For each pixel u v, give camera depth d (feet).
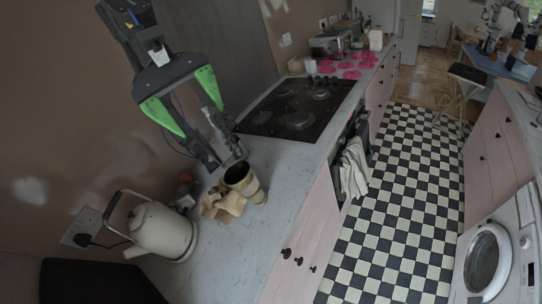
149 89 0.579
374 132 5.710
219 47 1.947
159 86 0.611
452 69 4.464
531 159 1.997
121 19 0.341
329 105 2.670
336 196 3.386
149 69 0.559
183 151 2.069
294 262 2.266
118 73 0.945
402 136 6.370
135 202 1.511
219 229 1.761
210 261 1.578
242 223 1.779
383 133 6.509
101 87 0.853
